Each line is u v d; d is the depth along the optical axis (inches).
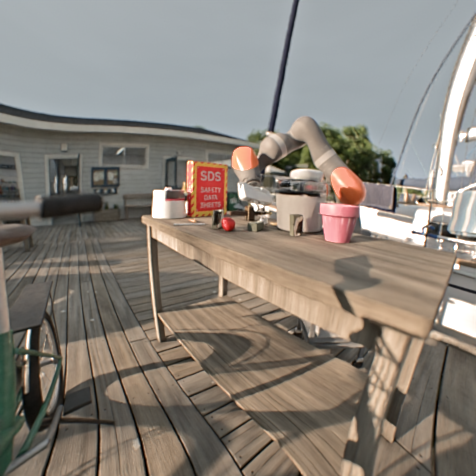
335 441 23.56
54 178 322.66
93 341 53.52
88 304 72.73
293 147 47.32
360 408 14.80
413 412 35.30
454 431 33.15
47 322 37.01
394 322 12.06
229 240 29.54
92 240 168.85
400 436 31.62
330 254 24.14
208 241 28.82
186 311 58.17
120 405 35.81
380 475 27.26
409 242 88.47
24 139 204.02
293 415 27.70
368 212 116.25
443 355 49.08
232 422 34.83
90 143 249.26
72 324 59.26
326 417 26.92
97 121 313.69
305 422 26.39
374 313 13.18
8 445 19.98
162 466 27.13
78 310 67.66
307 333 50.70
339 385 32.86
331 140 1394.02
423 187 285.96
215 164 53.19
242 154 43.37
